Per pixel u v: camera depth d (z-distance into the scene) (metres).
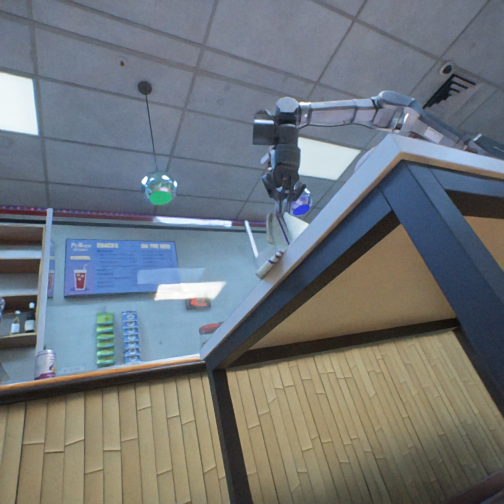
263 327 0.724
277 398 1.406
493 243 0.776
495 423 1.839
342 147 4.155
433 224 0.366
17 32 2.321
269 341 1.046
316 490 1.259
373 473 1.389
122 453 1.081
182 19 2.501
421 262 0.761
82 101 2.843
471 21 3.121
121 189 3.826
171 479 1.095
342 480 1.321
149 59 2.680
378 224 0.439
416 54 3.278
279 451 1.286
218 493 1.126
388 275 0.781
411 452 1.521
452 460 1.586
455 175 0.443
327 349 1.197
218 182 4.149
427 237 0.372
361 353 1.734
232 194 4.417
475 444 1.697
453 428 1.699
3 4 2.178
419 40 3.155
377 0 2.742
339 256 0.501
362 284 0.789
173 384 1.267
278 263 0.638
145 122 3.169
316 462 1.319
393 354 1.823
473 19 3.109
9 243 3.392
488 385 1.464
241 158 3.893
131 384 1.207
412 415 1.639
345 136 4.013
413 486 1.429
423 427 1.626
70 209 3.899
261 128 0.795
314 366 1.570
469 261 0.331
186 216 4.572
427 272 0.841
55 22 2.324
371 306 0.994
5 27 2.282
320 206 5.207
